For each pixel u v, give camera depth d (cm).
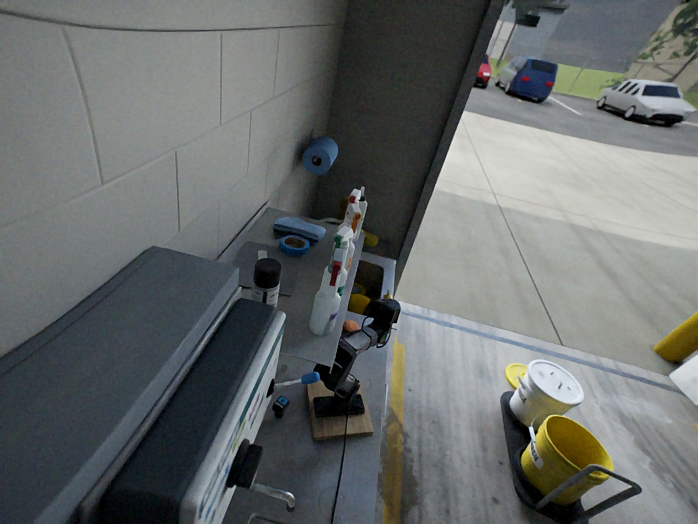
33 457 44.4
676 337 356.4
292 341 97.7
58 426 46.8
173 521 49.2
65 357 53.6
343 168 264.8
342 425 134.3
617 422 287.9
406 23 215.7
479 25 211.4
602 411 292.7
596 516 229.6
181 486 49.0
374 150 254.9
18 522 40.8
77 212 56.4
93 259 62.2
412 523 199.8
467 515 209.3
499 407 272.7
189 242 94.3
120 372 53.1
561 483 205.1
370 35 221.2
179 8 67.8
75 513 46.1
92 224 59.9
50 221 52.7
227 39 86.7
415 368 285.1
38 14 46.8
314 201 281.6
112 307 62.1
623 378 328.7
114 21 55.3
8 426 46.6
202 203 95.3
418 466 224.1
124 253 69.6
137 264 71.9
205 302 67.1
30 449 44.9
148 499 47.7
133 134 63.6
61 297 58.3
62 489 42.5
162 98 68.8
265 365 69.7
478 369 298.7
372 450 131.2
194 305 65.9
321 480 119.8
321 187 275.0
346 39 224.2
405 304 346.0
